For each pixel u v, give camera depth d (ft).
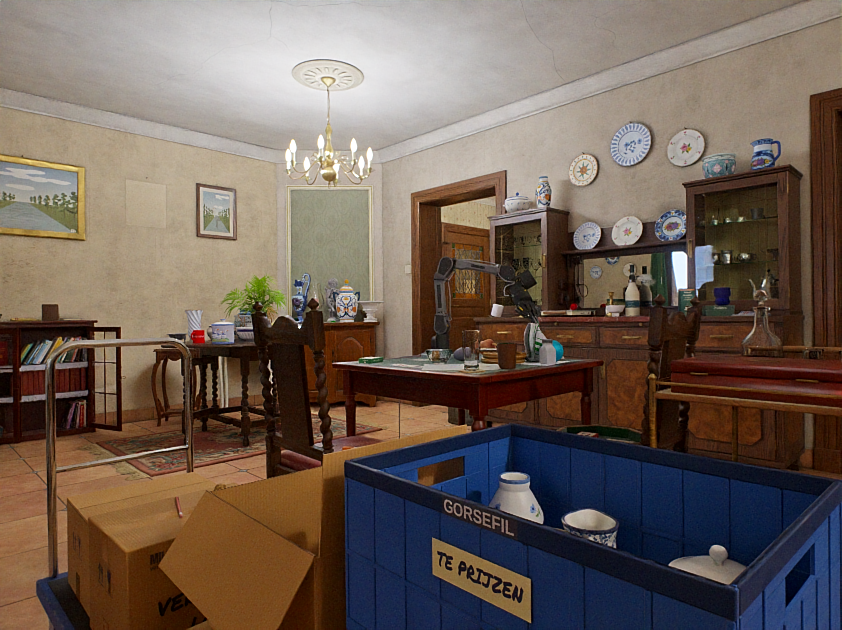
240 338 14.498
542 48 11.872
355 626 2.275
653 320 4.999
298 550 2.560
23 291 14.026
